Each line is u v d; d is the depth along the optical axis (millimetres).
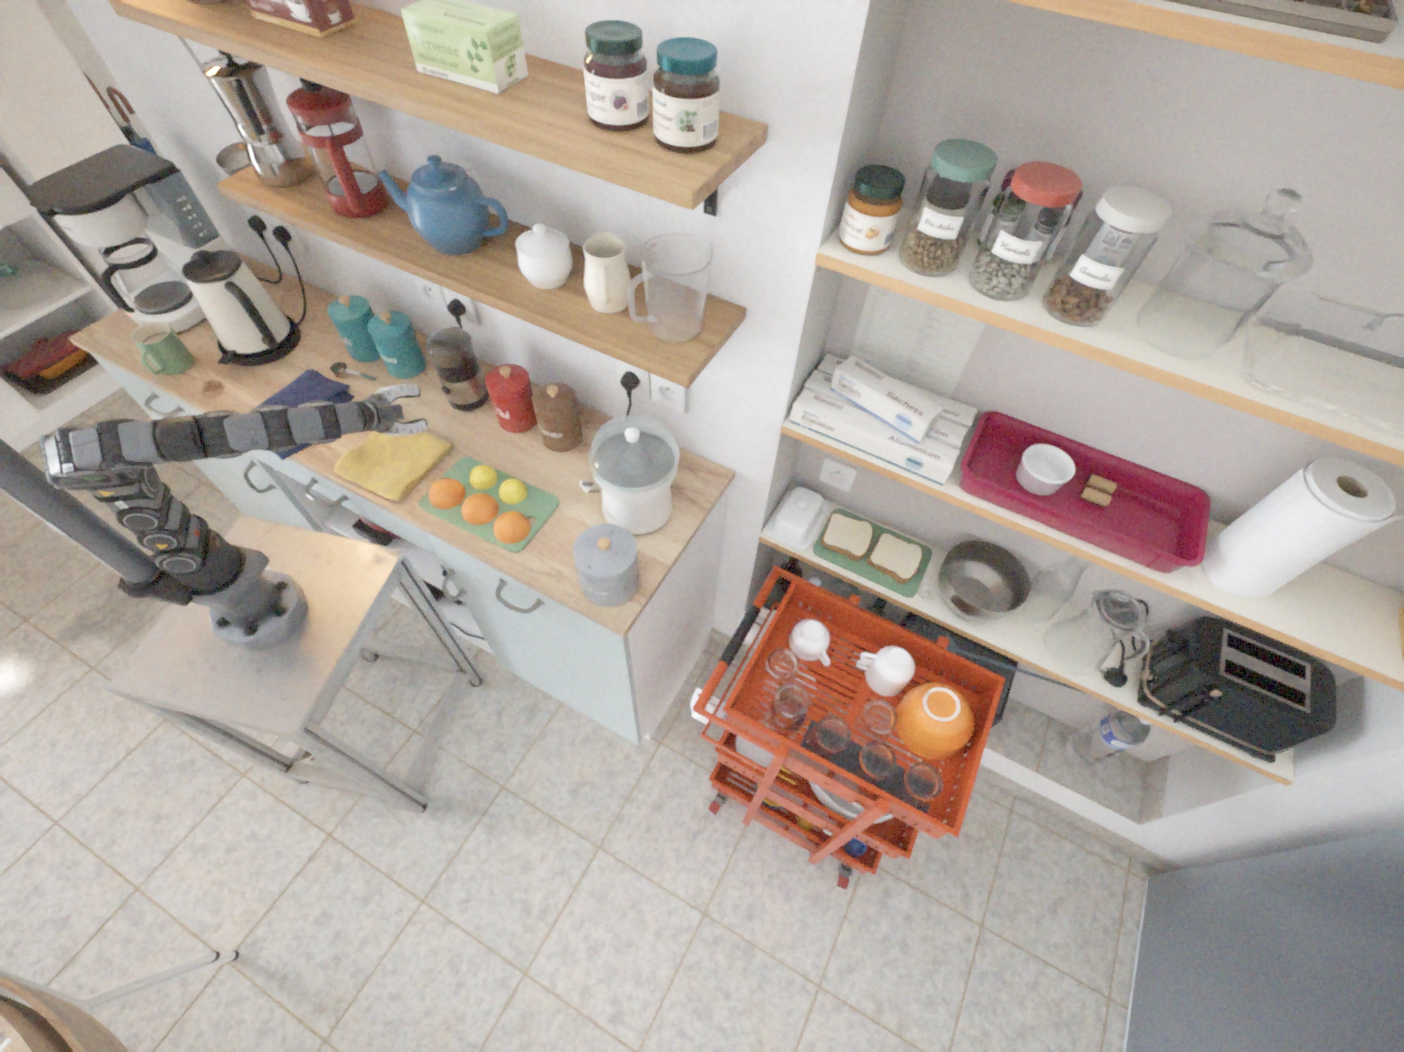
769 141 881
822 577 1934
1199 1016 1426
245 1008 1589
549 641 1541
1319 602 1084
